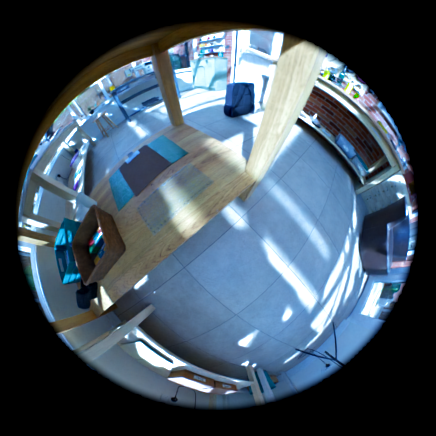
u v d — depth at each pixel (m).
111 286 0.319
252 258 0.599
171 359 0.208
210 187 0.439
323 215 0.659
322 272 0.541
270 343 0.396
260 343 0.406
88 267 0.286
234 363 0.330
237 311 0.509
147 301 0.516
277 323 0.459
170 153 0.492
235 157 0.481
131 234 0.391
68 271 0.186
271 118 0.188
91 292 0.250
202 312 0.510
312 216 0.658
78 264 0.234
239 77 0.611
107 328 0.258
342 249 0.572
